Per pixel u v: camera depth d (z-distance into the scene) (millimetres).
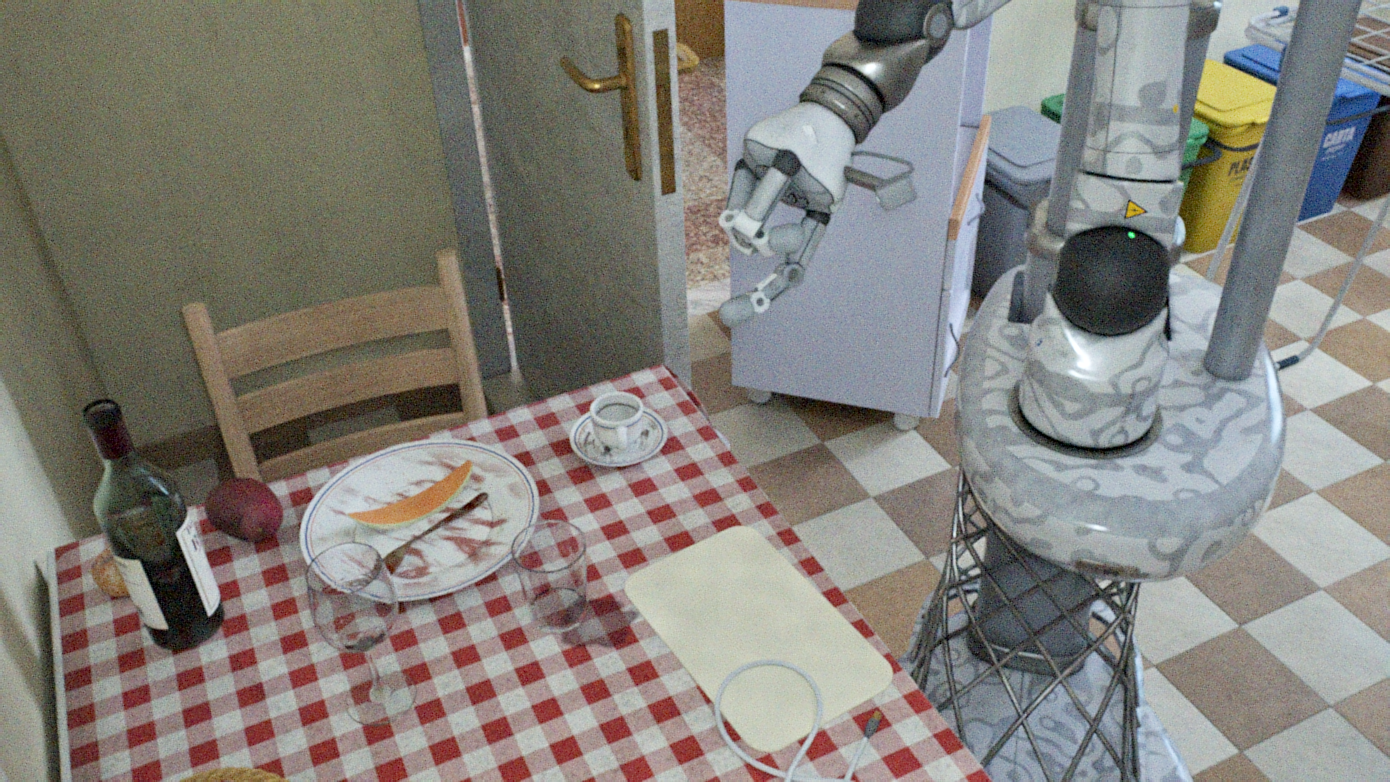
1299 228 3319
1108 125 1138
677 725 1135
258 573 1312
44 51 2110
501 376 2883
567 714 1149
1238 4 3320
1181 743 2003
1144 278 1157
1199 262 3193
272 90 2313
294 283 2542
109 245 2334
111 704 1176
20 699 1114
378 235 2568
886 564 2350
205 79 2250
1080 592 1699
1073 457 1252
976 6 933
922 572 2330
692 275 3220
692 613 1243
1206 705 2063
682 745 1117
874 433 2670
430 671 1196
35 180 2215
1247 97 3060
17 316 1724
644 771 1096
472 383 1723
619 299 1985
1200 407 1314
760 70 2264
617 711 1150
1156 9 1084
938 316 2455
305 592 1287
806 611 1240
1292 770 1957
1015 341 1423
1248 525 1225
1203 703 2066
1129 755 1669
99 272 2354
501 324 2810
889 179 859
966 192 2399
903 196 852
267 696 1178
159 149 2280
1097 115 1147
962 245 2485
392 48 2370
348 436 1731
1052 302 1229
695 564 1299
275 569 1316
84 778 1110
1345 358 2837
